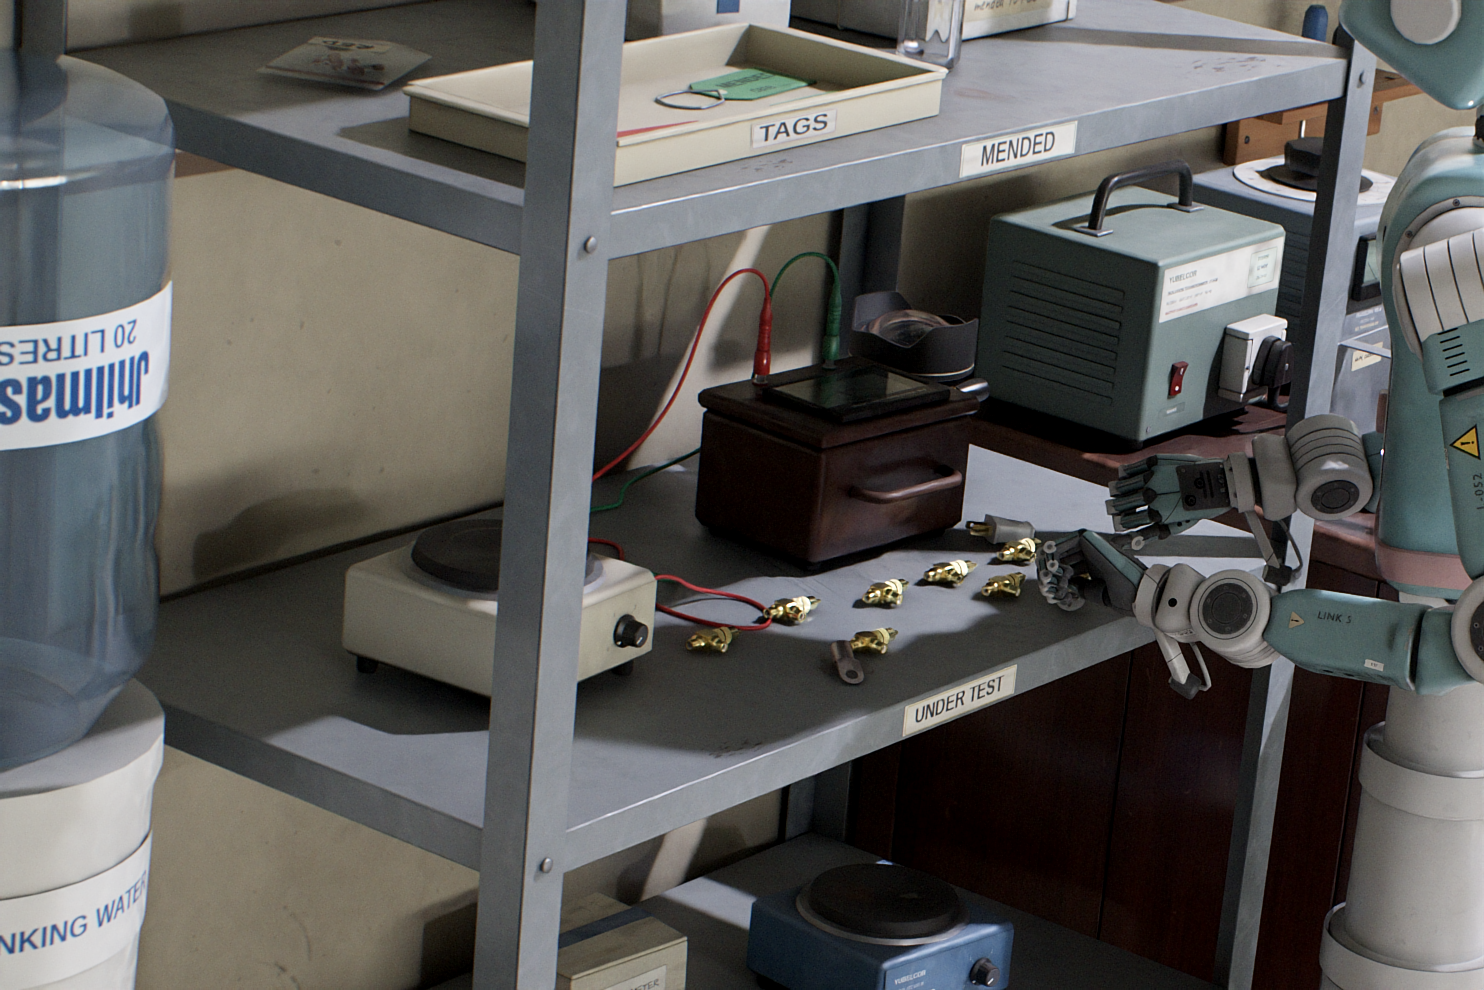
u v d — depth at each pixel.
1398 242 2.877
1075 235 3.449
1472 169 2.864
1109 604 2.945
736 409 3.092
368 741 2.695
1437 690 2.823
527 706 2.536
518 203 2.457
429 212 2.492
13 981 2.458
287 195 2.893
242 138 2.562
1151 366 3.437
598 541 3.104
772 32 2.844
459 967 3.300
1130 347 3.437
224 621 2.864
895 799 3.660
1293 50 3.130
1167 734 3.483
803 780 3.603
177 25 2.762
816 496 3.069
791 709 2.836
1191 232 3.504
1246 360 3.519
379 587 2.767
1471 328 2.773
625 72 2.752
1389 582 2.966
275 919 3.100
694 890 3.483
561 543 2.507
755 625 2.980
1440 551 2.939
